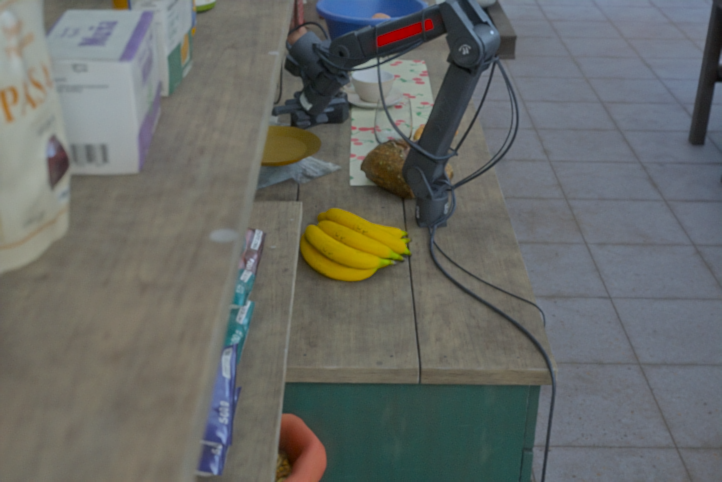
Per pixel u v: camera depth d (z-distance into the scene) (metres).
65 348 0.458
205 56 0.853
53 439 0.401
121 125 0.616
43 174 0.520
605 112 5.128
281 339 1.066
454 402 1.582
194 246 0.548
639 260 3.719
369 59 1.887
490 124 4.941
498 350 1.574
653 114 5.116
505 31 5.911
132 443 0.399
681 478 2.647
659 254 3.764
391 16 3.437
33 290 0.503
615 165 4.515
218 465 0.848
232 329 1.025
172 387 0.433
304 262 1.816
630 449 2.748
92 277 0.516
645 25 6.627
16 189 0.510
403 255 1.848
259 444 0.912
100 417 0.414
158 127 0.705
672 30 6.532
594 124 4.971
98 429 0.407
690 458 2.720
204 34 0.912
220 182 0.624
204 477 0.871
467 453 1.626
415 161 1.902
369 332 1.613
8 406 0.419
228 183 0.623
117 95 0.607
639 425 2.843
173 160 0.653
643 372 3.076
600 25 6.604
